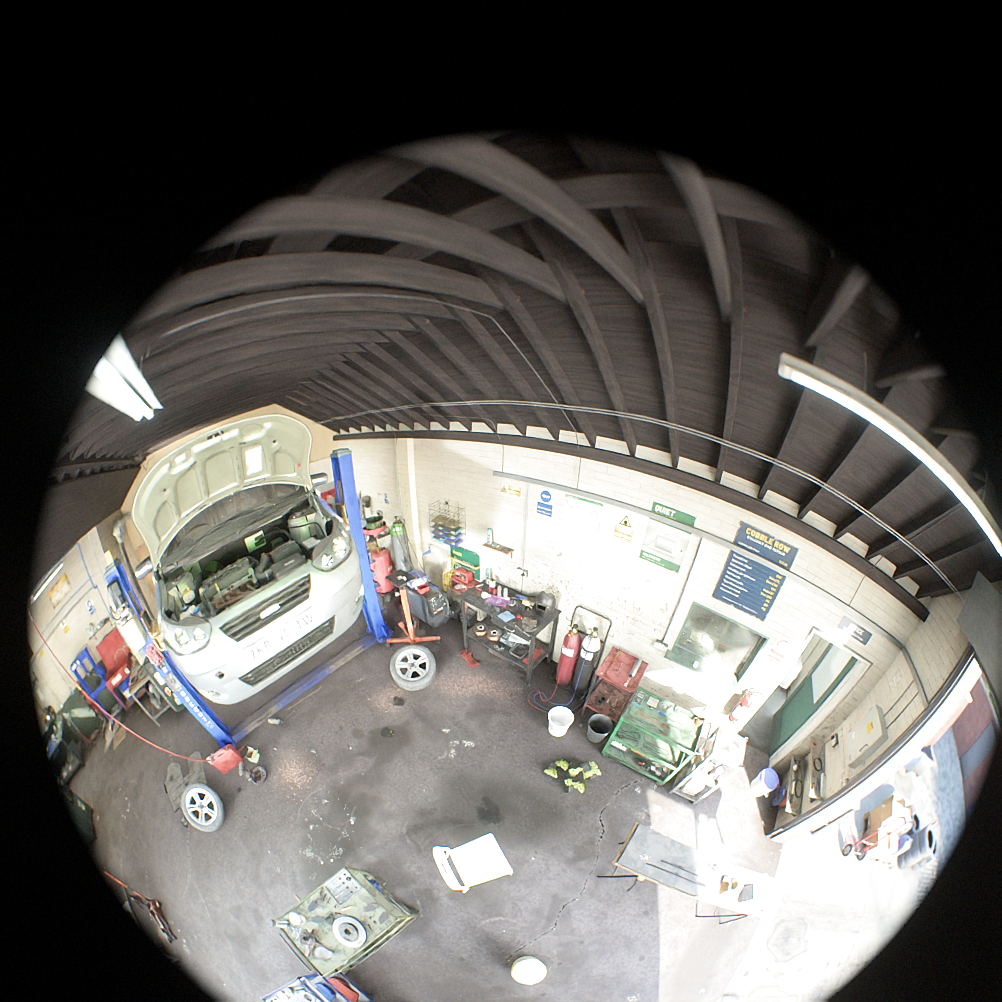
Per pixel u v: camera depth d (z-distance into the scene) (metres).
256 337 0.683
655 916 1.723
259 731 2.923
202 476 1.016
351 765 2.880
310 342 1.155
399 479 4.284
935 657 0.746
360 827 2.343
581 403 2.047
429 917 1.734
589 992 1.123
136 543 2.146
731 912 1.543
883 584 1.273
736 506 2.058
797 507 1.696
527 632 3.466
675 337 0.974
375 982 1.024
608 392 1.759
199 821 1.498
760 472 1.678
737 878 1.400
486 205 0.277
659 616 3.052
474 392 2.414
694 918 1.611
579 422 2.224
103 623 1.637
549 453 2.865
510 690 3.935
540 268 0.709
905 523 0.790
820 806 1.583
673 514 2.456
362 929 1.080
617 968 1.315
